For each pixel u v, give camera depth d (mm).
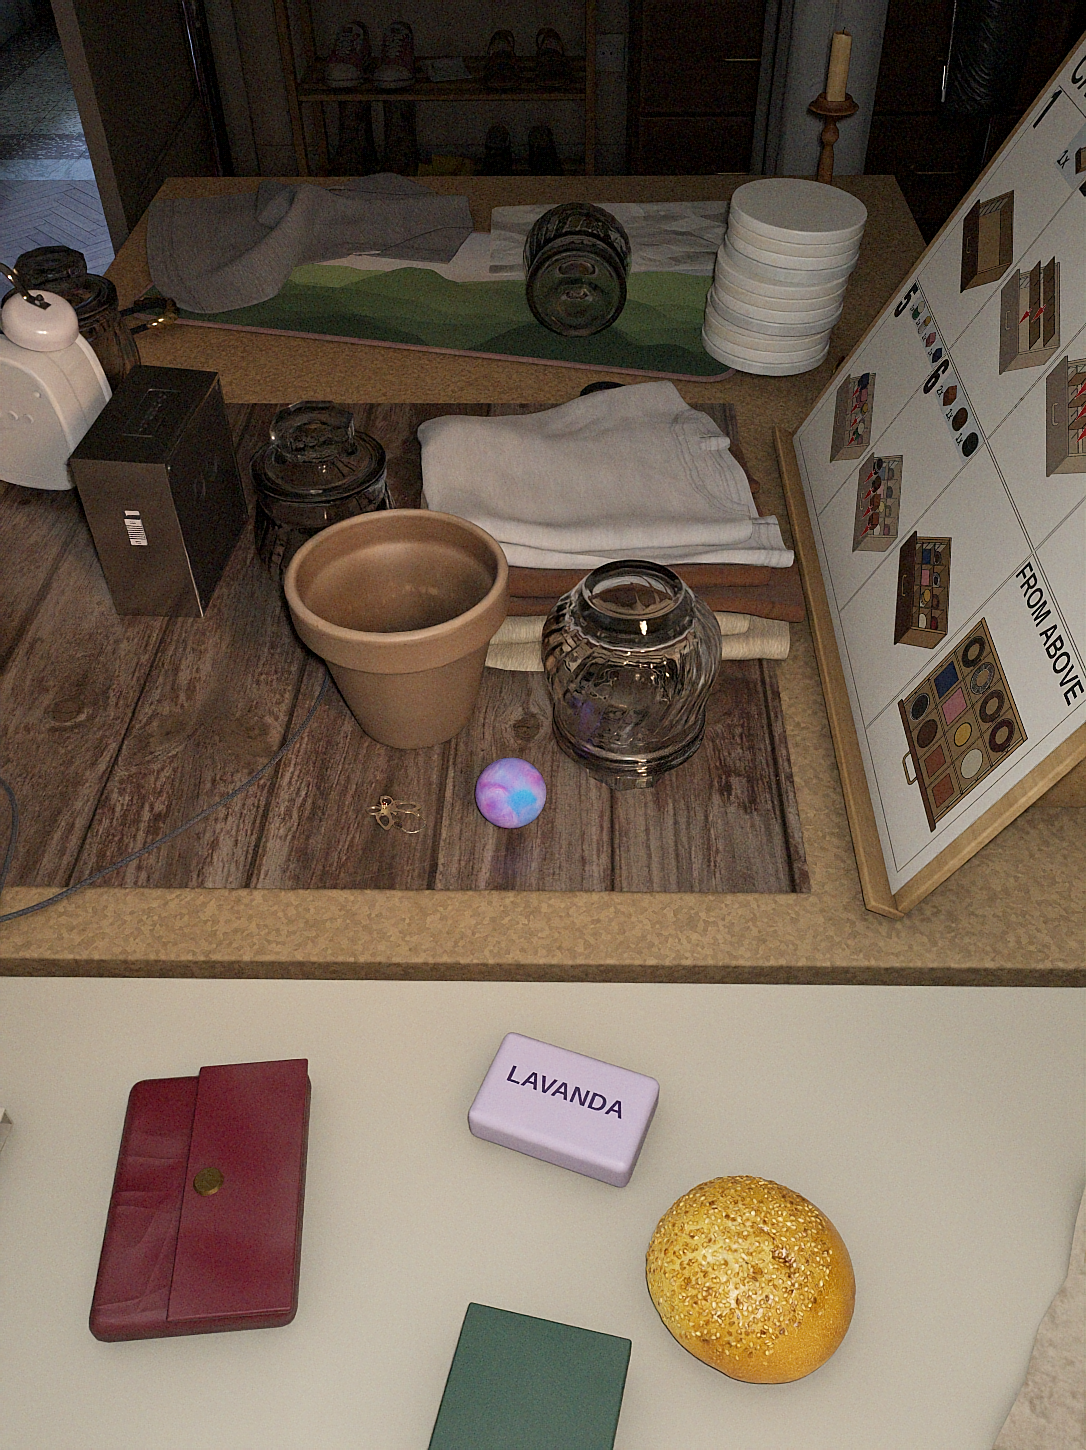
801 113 1311
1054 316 661
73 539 846
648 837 648
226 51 3118
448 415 918
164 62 2838
